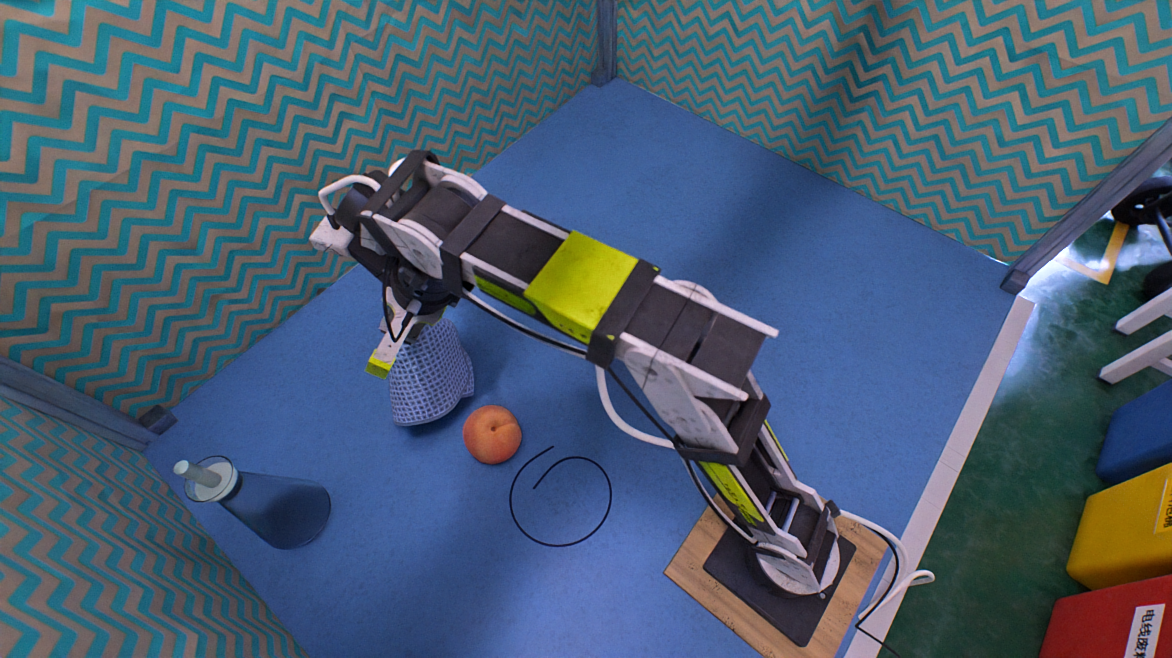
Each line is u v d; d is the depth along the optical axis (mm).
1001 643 1295
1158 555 1124
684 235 970
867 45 832
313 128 739
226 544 701
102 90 539
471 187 427
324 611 661
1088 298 1810
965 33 741
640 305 379
